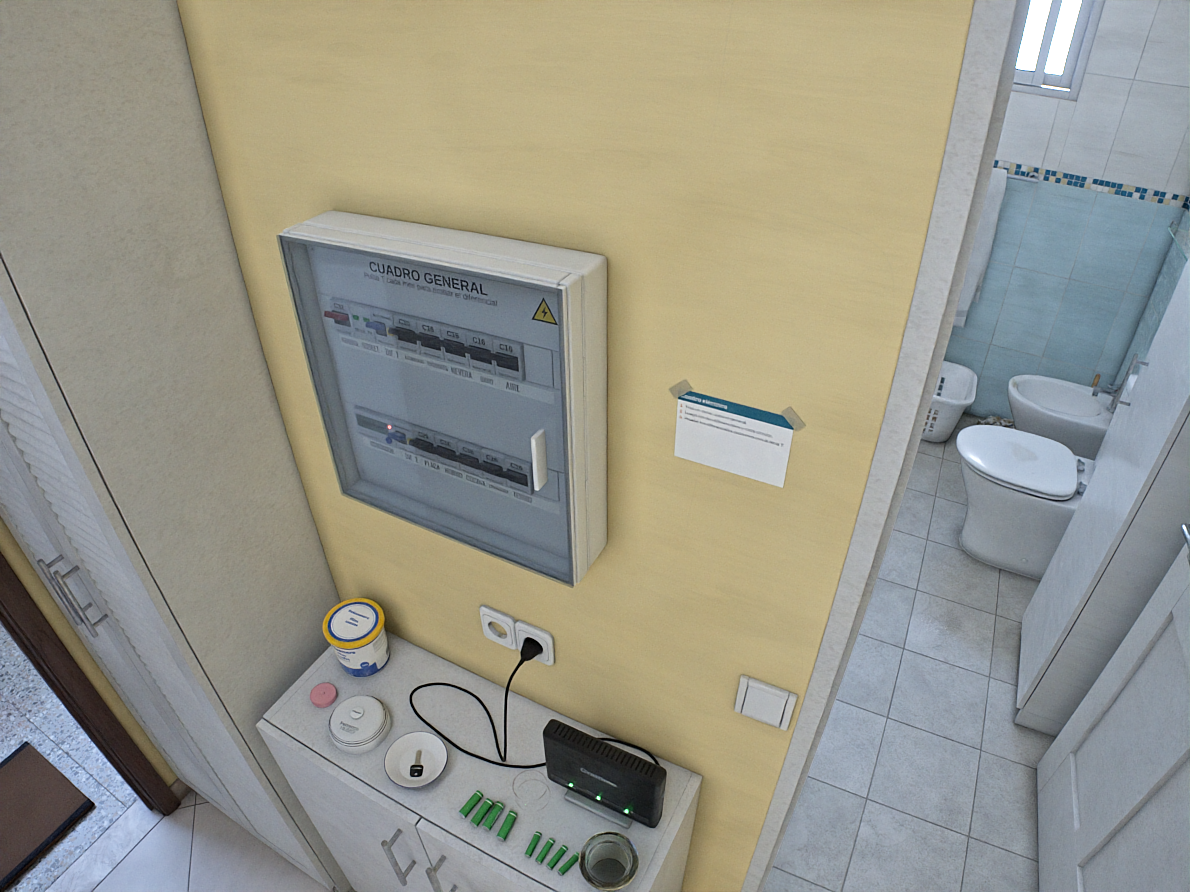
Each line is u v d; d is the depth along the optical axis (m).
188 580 1.089
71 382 0.838
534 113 0.687
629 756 1.039
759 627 0.924
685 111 0.620
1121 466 1.782
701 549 0.898
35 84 0.702
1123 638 1.812
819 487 0.767
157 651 1.202
